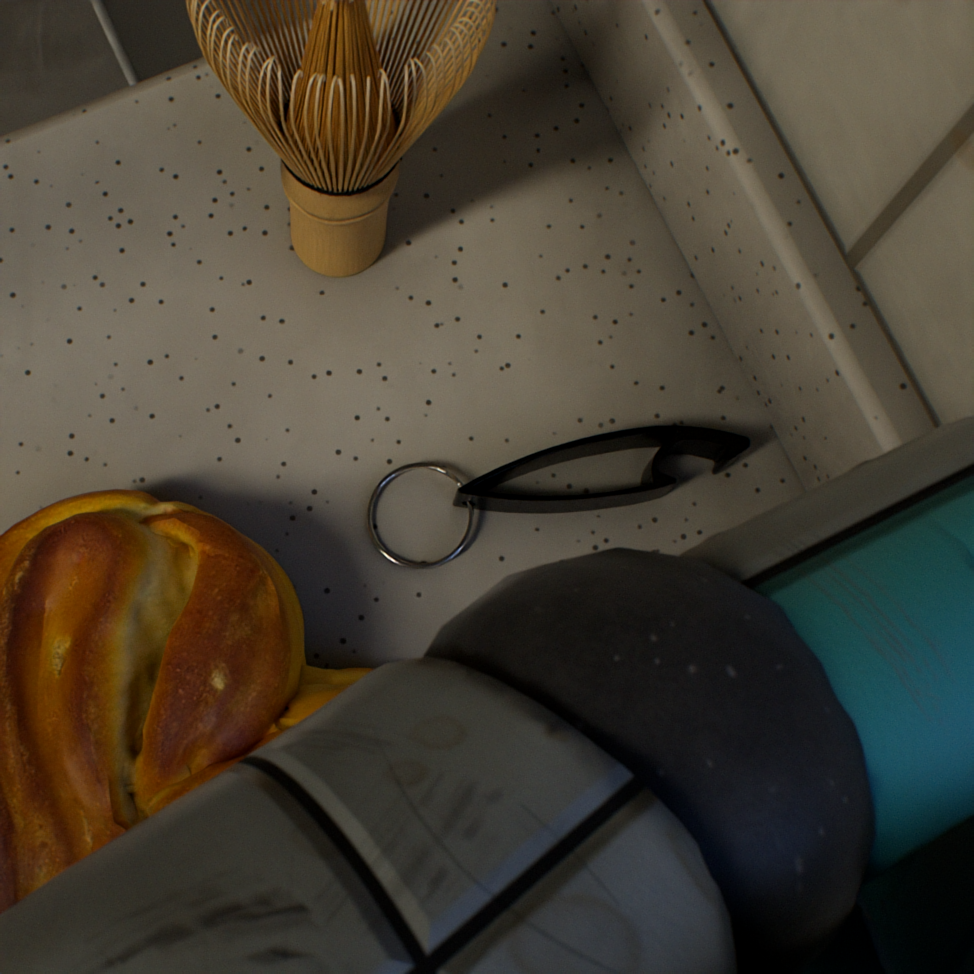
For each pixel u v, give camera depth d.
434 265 0.357
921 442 0.087
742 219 0.317
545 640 0.071
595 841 0.062
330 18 0.263
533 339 0.354
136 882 0.060
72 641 0.298
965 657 0.075
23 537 0.314
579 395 0.351
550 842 0.061
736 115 0.311
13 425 0.348
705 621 0.071
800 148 0.303
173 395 0.350
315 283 0.356
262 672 0.294
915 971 0.087
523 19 0.370
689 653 0.070
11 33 0.409
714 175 0.321
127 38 0.533
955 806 0.078
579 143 0.364
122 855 0.064
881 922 0.097
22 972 0.057
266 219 0.359
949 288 0.273
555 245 0.359
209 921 0.057
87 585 0.300
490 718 0.067
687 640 0.070
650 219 0.360
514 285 0.356
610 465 0.348
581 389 0.351
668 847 0.064
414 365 0.352
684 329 0.355
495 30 0.370
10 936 0.061
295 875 0.058
